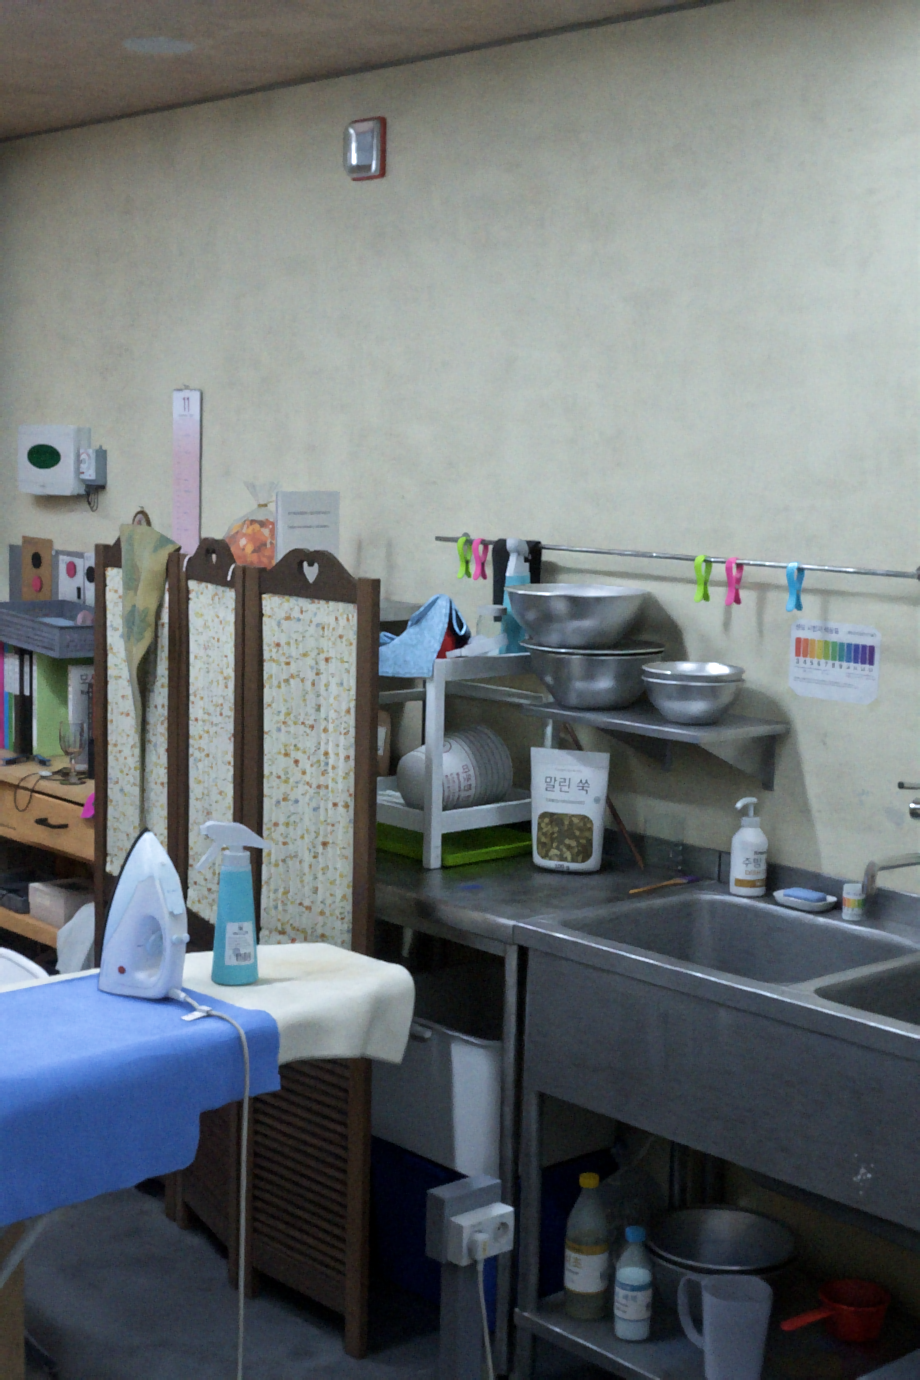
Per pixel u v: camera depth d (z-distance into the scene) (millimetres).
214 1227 4297
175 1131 2938
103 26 4260
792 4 3729
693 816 4047
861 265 3651
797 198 3750
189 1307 4102
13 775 5217
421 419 4597
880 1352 3550
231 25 4219
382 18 4115
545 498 4308
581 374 4203
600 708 3957
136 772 4587
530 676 4379
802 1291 3800
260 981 3293
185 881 4400
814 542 3772
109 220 5528
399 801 4315
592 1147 4116
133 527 4506
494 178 4363
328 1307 4118
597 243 4144
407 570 4669
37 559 5911
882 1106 3018
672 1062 3338
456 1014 4435
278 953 3467
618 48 4065
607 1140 4144
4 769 5285
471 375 4459
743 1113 3227
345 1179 3880
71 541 5790
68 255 5700
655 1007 3359
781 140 3769
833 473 3729
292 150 4892
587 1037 3486
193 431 5273
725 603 3843
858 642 3710
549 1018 3556
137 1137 2887
